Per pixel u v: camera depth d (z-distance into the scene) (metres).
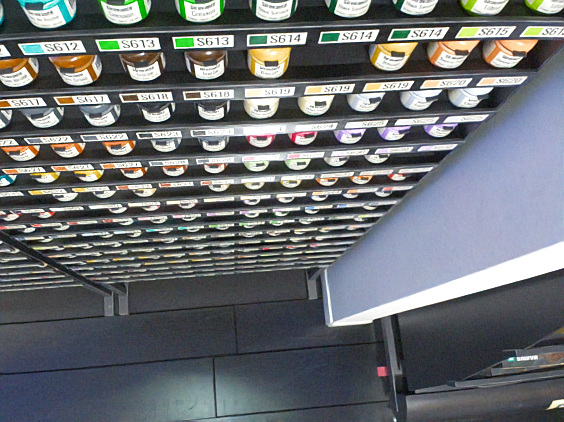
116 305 1.671
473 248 0.666
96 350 1.634
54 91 0.415
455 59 0.436
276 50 0.402
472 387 1.451
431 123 0.535
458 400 1.436
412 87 0.456
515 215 0.565
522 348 0.855
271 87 0.434
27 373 1.604
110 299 1.644
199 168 0.655
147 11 0.357
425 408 1.429
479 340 1.005
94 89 0.418
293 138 0.579
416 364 1.360
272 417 1.621
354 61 0.451
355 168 0.658
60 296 1.666
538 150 0.516
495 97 0.525
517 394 1.451
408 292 0.917
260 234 1.024
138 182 0.635
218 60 0.412
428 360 1.274
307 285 1.699
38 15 0.336
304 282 1.728
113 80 0.432
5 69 0.392
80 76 0.410
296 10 0.373
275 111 0.509
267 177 0.653
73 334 1.641
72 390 1.601
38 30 0.356
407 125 0.534
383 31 0.371
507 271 0.656
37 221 0.765
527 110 0.530
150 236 0.933
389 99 0.528
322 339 1.688
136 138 0.509
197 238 0.949
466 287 0.821
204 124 0.497
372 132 0.600
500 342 0.926
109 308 1.637
